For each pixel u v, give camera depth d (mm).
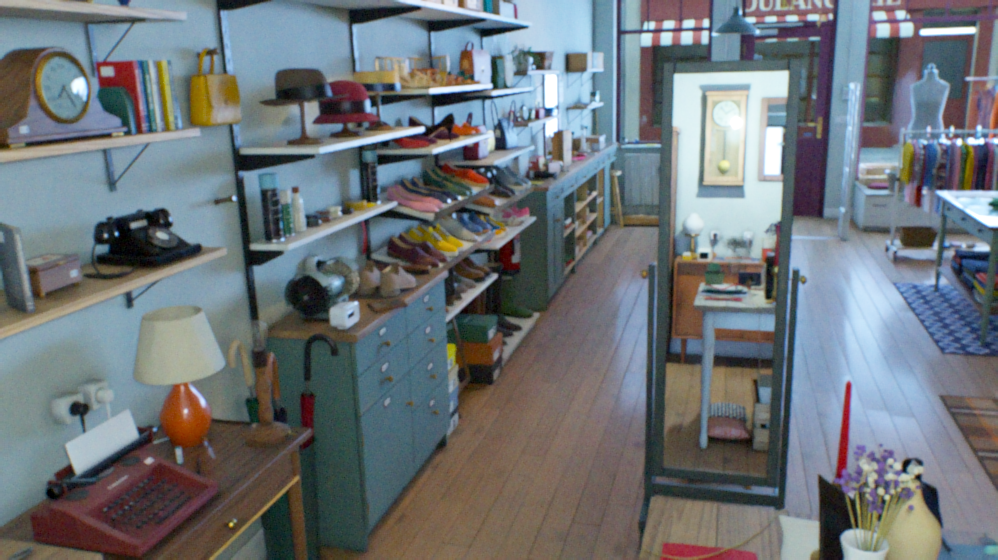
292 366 2954
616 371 4832
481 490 3503
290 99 2703
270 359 2593
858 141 9221
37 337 2010
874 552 1323
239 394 2861
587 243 7863
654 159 9605
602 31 9507
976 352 4952
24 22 1936
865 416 4120
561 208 6407
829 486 1541
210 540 1972
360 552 3074
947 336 5252
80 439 1907
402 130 3405
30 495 2009
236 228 2803
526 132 6680
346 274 3149
